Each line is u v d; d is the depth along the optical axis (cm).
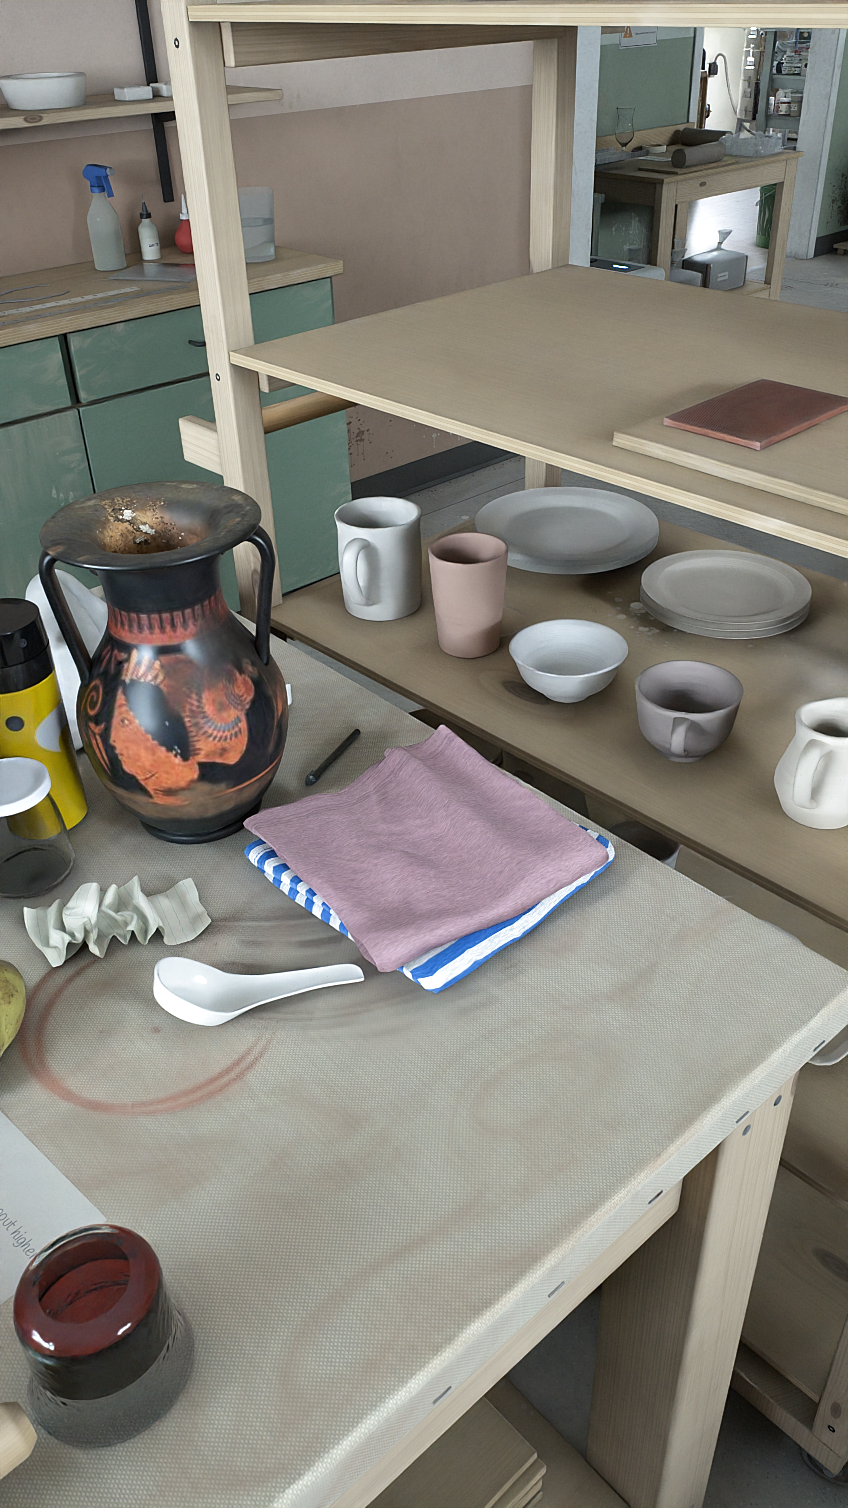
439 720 157.1
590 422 98.4
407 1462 69.2
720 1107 69.1
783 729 113.0
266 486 130.3
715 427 90.8
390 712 106.2
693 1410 99.3
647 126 527.3
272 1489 52.2
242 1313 59.1
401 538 128.8
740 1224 86.2
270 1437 54.1
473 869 83.0
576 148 353.2
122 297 245.2
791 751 99.1
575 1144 67.0
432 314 130.1
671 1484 104.8
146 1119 69.3
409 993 77.2
